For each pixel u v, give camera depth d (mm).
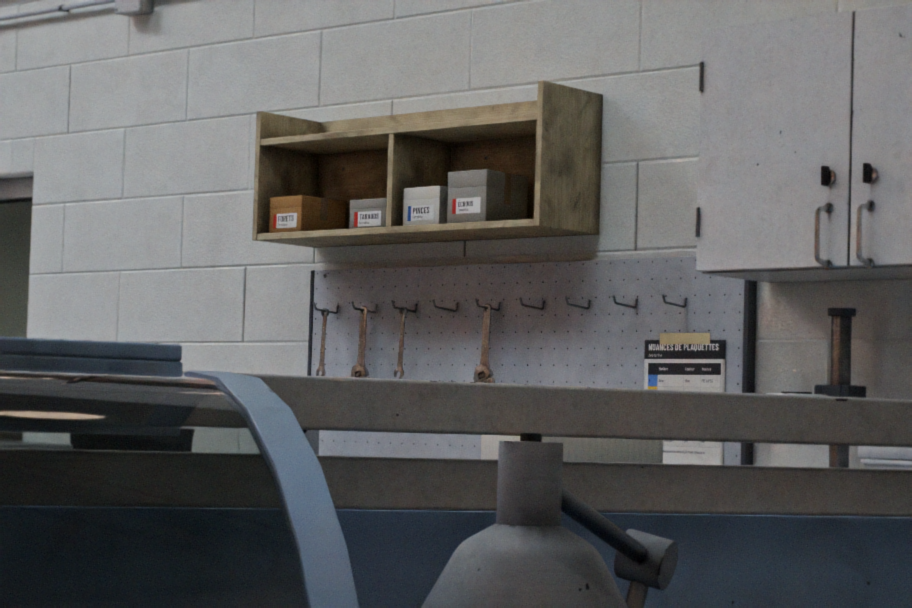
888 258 3942
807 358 4364
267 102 5467
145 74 5790
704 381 4488
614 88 4736
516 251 4890
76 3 5961
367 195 5201
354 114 5261
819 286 4358
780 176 4107
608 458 1973
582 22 4807
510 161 4909
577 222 4674
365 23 5259
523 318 4824
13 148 6155
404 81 5157
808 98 4078
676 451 4524
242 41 5547
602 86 4758
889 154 3955
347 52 5291
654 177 4647
